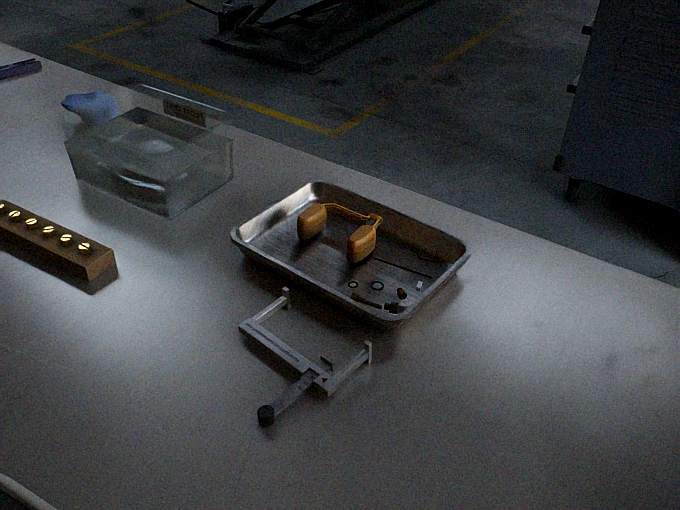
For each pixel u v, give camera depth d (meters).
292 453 0.353
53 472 0.340
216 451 0.353
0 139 0.624
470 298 0.458
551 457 0.355
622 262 1.961
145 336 0.420
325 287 0.433
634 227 2.110
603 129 1.949
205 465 0.346
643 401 0.388
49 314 0.434
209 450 0.353
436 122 2.682
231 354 0.410
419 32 3.551
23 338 0.416
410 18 3.737
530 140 2.575
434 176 2.336
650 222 2.135
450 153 2.475
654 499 0.336
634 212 2.181
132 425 0.365
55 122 0.656
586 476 0.346
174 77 2.982
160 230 0.513
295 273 0.444
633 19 1.753
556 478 0.345
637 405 0.385
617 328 0.437
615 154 1.967
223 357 0.407
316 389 0.389
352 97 2.857
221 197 0.553
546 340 0.426
